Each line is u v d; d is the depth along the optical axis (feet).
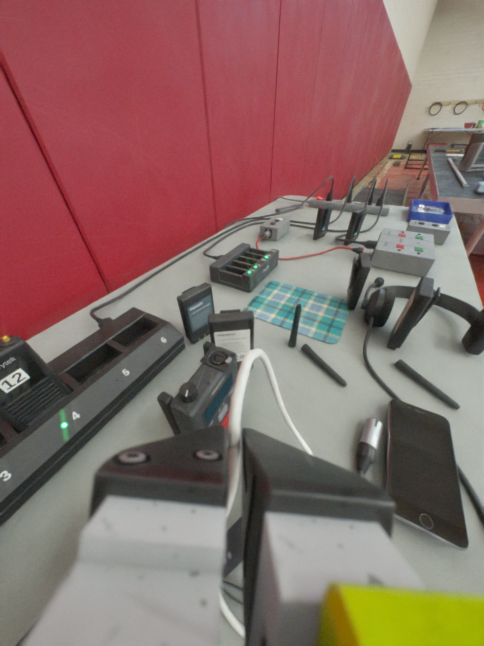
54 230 1.873
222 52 2.704
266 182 4.609
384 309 1.296
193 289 1.222
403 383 1.131
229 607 0.620
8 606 0.631
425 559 0.676
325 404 1.059
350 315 1.536
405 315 1.145
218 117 2.980
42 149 1.669
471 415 0.999
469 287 1.745
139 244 2.592
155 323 1.286
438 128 26.168
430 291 1.059
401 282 1.826
